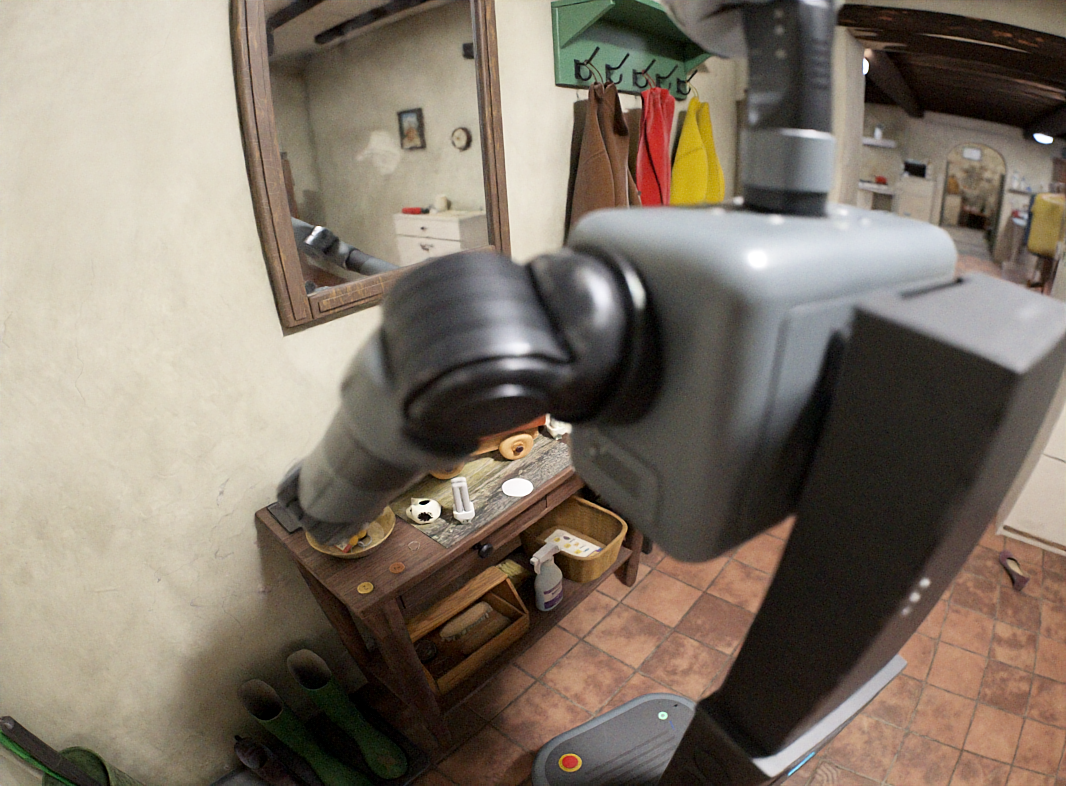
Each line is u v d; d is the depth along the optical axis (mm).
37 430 609
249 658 1037
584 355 278
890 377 220
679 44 1443
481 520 926
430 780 1097
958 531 232
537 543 1495
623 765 930
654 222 292
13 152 454
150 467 775
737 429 278
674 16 301
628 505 370
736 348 253
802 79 265
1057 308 229
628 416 316
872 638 261
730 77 1795
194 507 858
